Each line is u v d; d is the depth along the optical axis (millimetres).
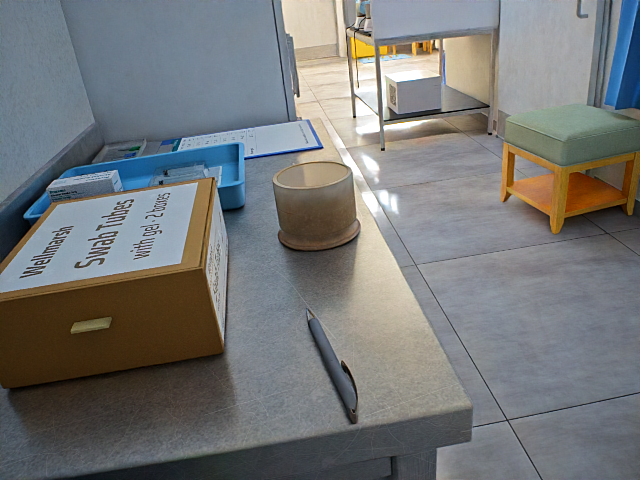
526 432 1404
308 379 400
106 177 710
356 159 3657
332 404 373
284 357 426
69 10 1011
